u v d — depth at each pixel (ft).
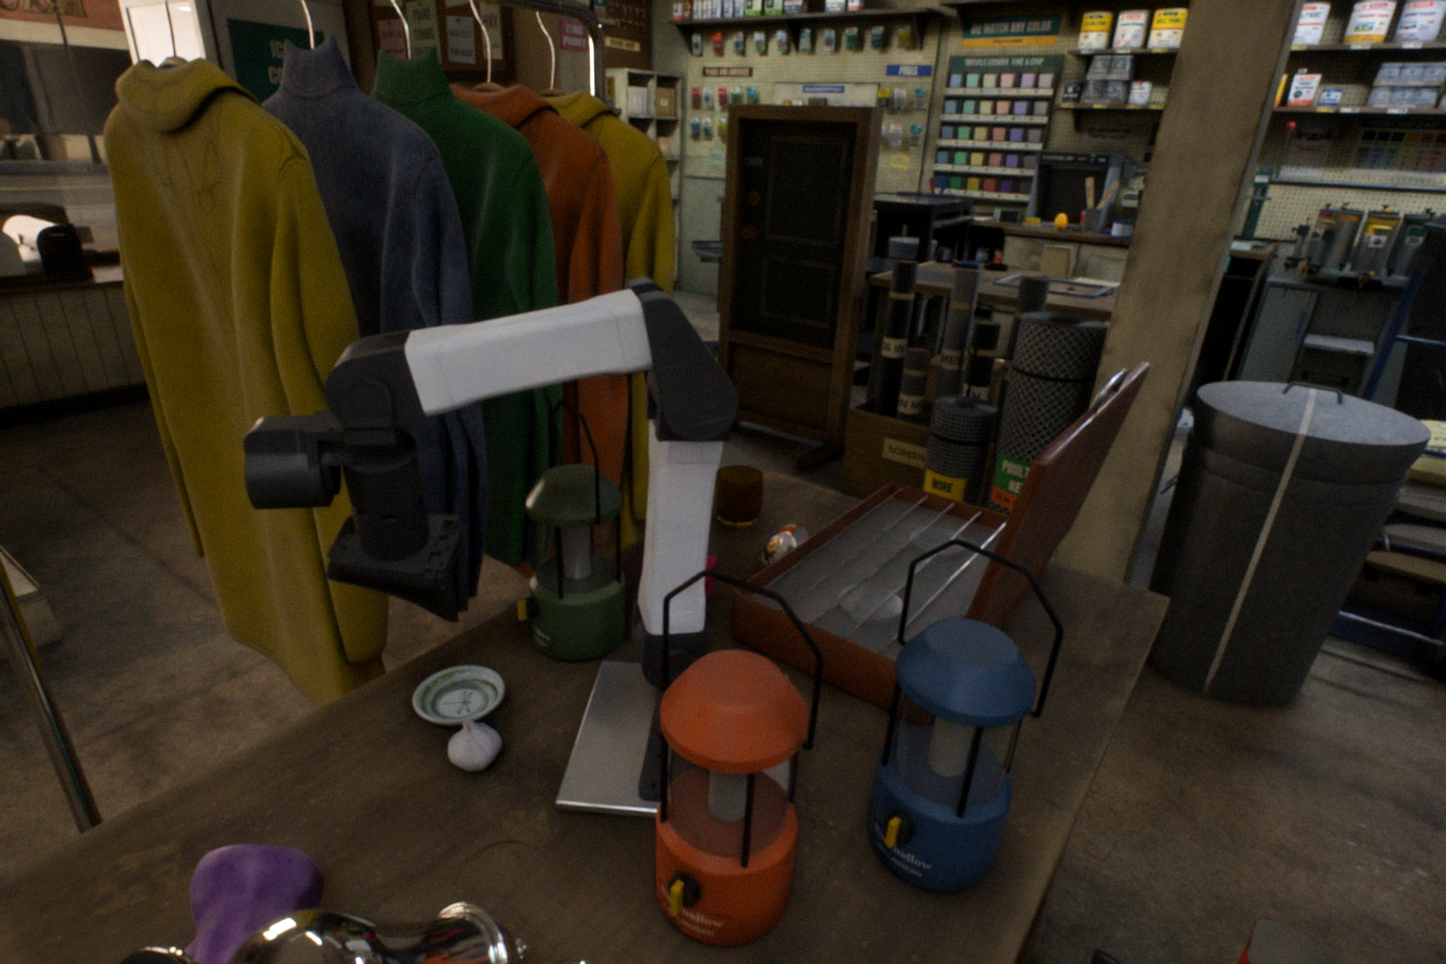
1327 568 6.406
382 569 2.198
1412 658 7.793
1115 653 3.333
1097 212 15.474
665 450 2.176
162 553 8.739
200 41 10.280
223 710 6.495
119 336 12.740
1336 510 6.131
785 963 2.031
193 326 3.419
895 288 9.563
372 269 3.434
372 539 2.161
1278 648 6.755
